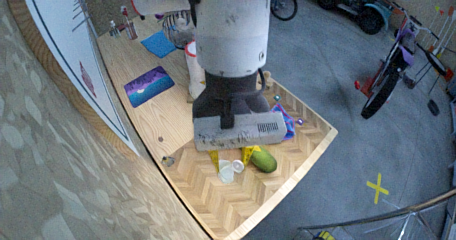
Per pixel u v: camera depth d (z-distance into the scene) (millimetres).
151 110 723
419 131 1715
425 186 1278
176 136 659
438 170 1352
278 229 1251
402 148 1588
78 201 82
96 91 256
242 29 145
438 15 2173
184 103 742
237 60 164
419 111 1922
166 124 686
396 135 1690
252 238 1219
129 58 931
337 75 2209
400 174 1415
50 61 110
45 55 102
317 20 3163
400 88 2176
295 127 680
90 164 133
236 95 138
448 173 1288
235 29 144
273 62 2290
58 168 79
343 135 1703
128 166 264
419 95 2133
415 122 1801
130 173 249
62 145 99
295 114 713
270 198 540
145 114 712
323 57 2417
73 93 152
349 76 2216
